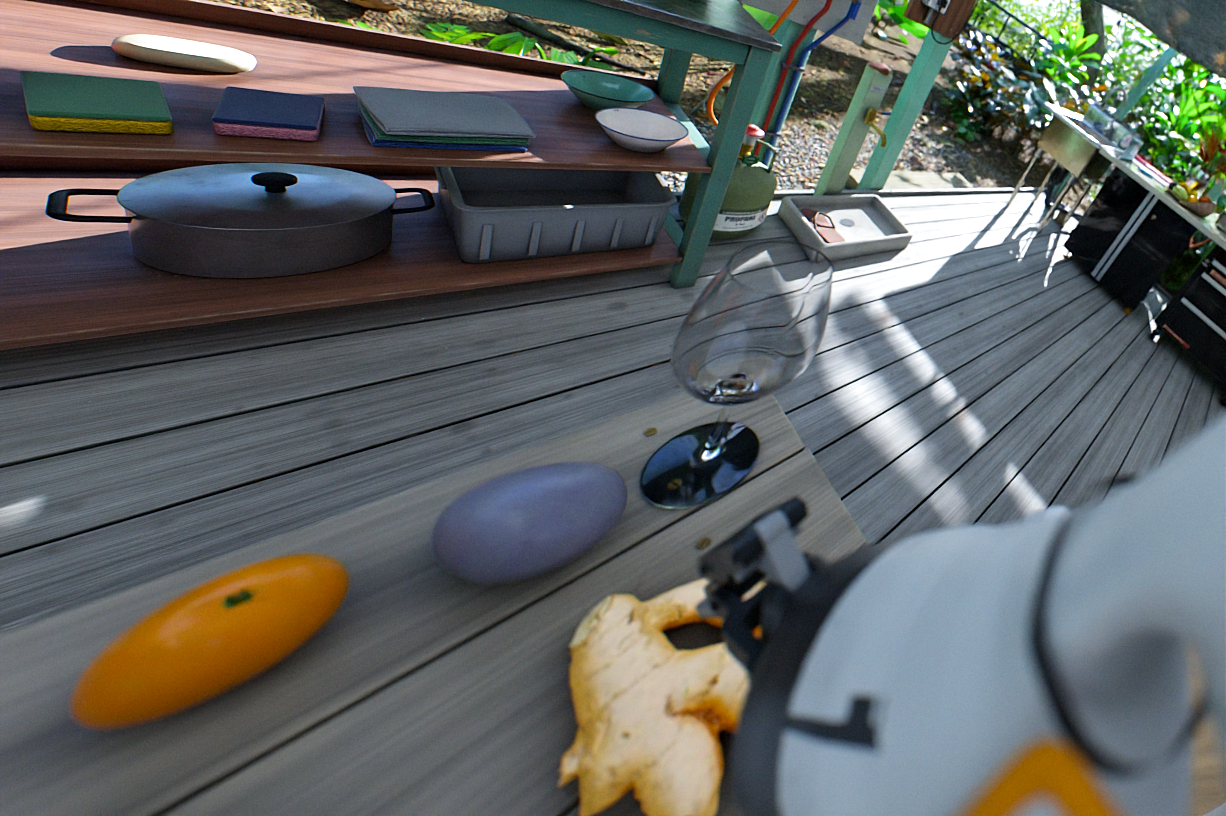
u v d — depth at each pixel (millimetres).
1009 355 1677
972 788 74
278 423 635
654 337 1016
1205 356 2321
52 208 551
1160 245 2421
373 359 739
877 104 1664
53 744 152
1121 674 82
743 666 160
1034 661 74
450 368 782
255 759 168
